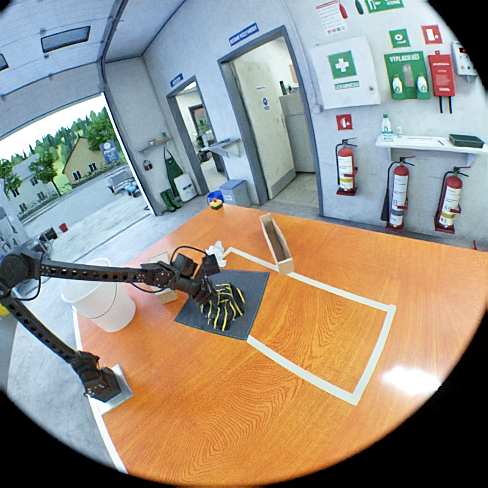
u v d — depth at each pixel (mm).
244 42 1657
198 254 1055
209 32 1845
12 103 1632
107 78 2726
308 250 811
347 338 414
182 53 2336
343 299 536
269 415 299
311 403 293
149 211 4141
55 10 860
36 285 2561
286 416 283
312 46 1246
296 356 433
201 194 4024
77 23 1228
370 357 330
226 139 2511
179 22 2020
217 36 1815
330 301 553
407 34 648
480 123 508
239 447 233
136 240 3061
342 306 516
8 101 1564
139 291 900
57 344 319
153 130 3484
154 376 473
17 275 256
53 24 1019
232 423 300
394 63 852
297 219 1048
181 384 437
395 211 1279
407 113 976
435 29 460
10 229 3416
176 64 2548
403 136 1066
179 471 176
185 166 3933
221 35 1774
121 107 3010
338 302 535
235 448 232
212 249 997
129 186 6142
